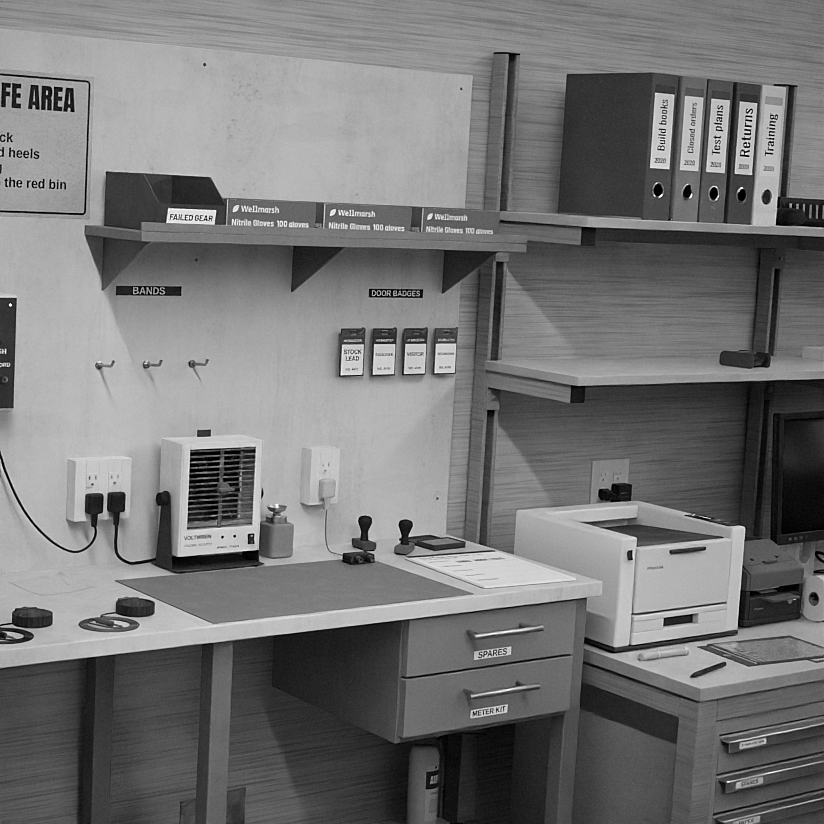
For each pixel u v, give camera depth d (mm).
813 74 4534
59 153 3341
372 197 3767
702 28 4289
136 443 3515
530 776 3959
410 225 3622
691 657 3692
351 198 3736
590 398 4231
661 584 3731
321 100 3662
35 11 3300
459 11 3863
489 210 3757
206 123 3514
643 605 3708
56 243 3361
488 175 3945
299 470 3748
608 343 4242
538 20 3993
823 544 4791
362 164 3741
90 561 3490
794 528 4200
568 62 4059
